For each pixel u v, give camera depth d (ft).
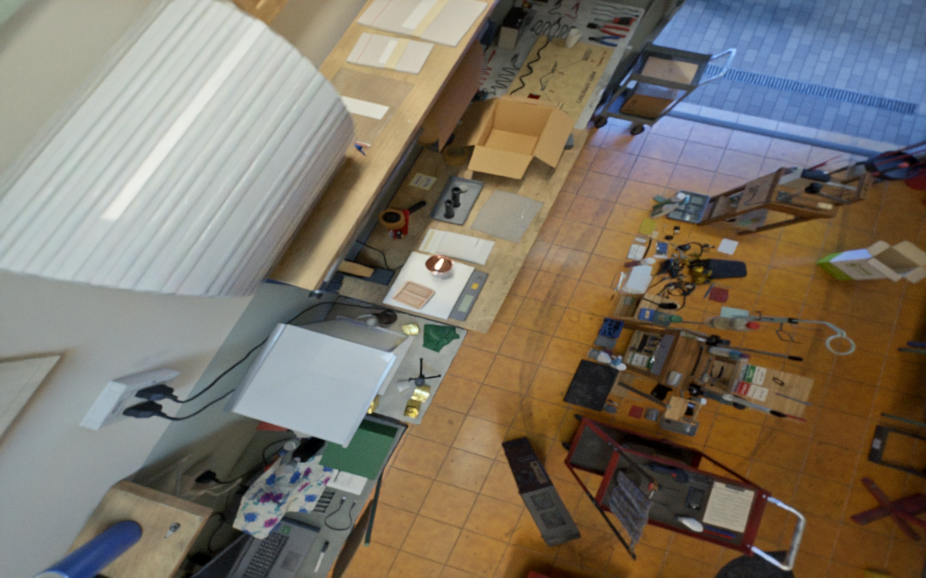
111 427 1.467
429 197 3.146
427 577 4.991
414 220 3.101
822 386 5.401
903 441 5.199
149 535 1.589
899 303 5.645
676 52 5.031
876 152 6.219
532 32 3.905
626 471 3.824
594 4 3.966
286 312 2.521
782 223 5.162
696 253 5.759
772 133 6.361
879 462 5.038
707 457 4.582
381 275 2.925
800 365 5.479
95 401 1.317
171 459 2.057
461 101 2.269
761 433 5.280
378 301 2.948
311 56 1.460
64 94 0.795
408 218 3.083
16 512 1.241
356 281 2.993
